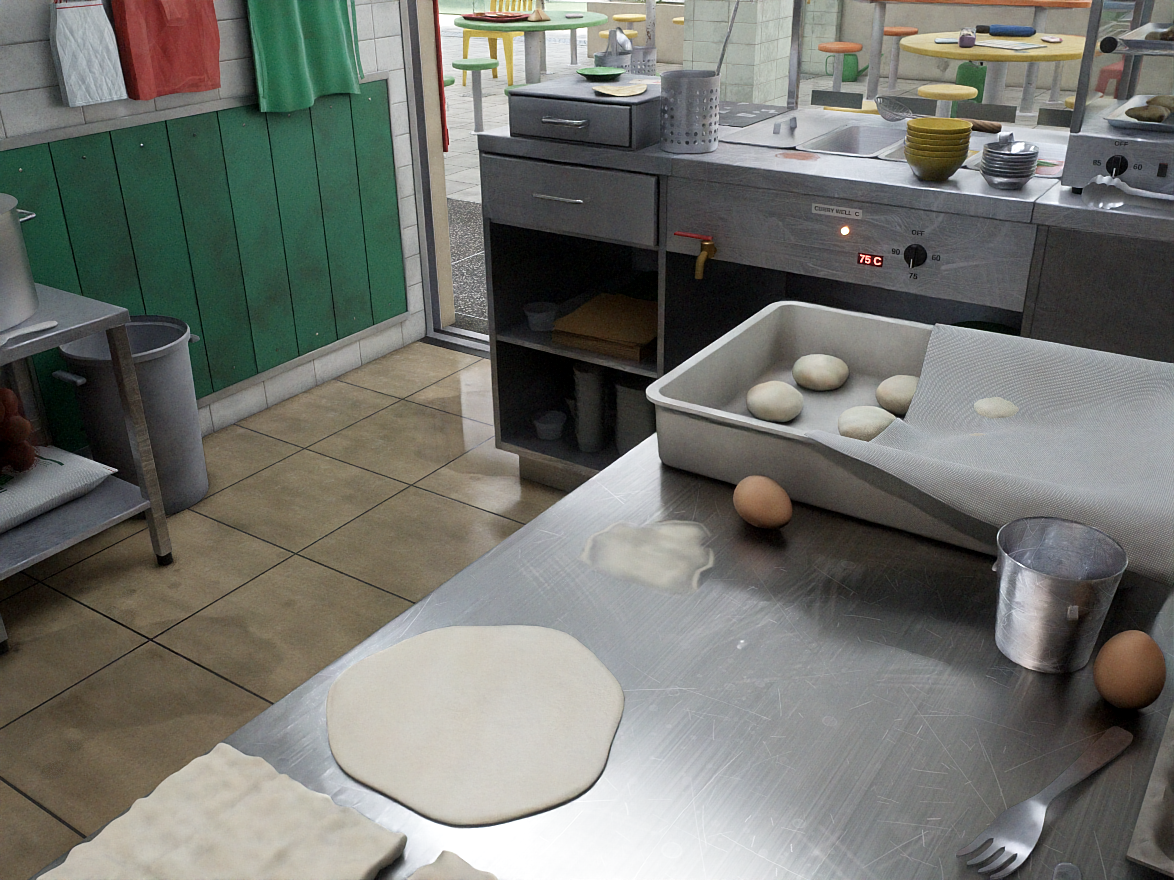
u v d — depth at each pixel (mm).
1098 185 1820
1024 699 754
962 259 1994
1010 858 630
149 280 2898
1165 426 979
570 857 635
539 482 2895
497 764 700
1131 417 1039
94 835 656
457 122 7604
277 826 640
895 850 637
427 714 744
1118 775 688
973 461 988
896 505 942
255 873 611
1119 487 884
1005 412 1097
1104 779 685
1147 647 717
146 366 2593
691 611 852
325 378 3522
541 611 855
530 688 767
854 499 963
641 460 1082
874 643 813
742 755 709
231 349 3175
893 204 2024
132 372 2357
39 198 2600
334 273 3439
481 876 605
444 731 729
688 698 760
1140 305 1854
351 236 3462
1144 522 818
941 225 1993
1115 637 732
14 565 2239
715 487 1030
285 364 3356
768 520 939
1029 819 644
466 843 646
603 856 636
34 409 2673
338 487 2890
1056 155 2295
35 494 2385
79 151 2655
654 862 631
